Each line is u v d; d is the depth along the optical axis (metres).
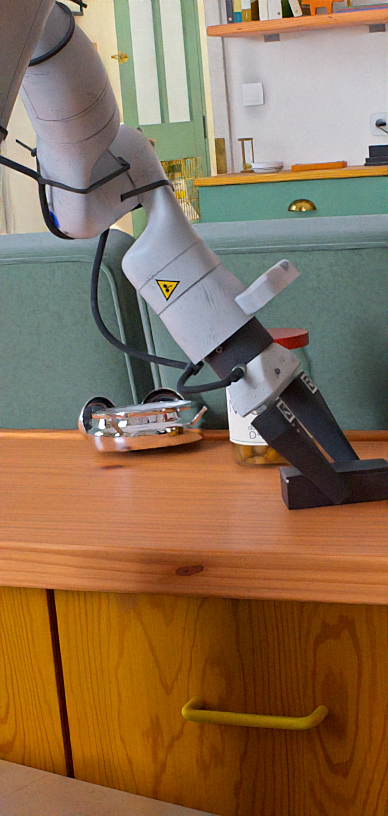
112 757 1.370
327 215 5.406
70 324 1.749
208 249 1.347
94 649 1.355
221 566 1.240
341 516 1.309
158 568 1.263
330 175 5.354
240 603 1.290
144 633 1.332
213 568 1.243
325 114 5.712
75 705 1.374
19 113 6.346
